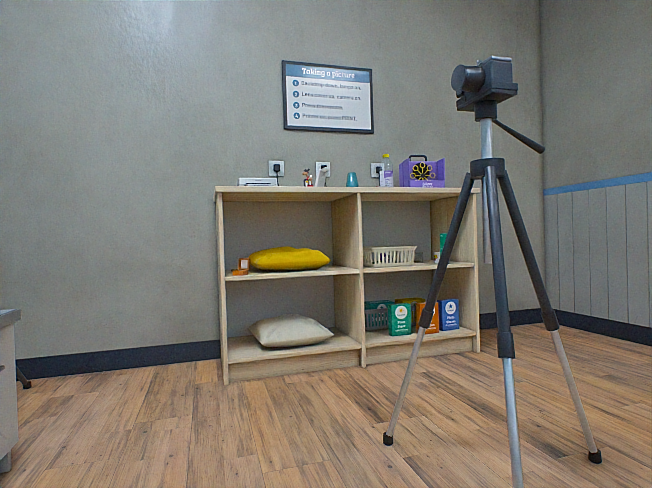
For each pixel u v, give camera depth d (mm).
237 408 1510
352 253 2018
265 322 1993
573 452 1139
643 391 1551
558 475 1034
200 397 1628
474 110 996
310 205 2299
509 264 2711
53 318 1947
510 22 2708
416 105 2507
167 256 2094
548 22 2708
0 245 1884
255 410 1487
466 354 2098
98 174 2001
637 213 2185
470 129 2620
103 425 1402
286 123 2256
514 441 754
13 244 1899
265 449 1208
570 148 2578
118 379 1876
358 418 1395
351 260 2036
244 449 1211
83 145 1982
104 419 1450
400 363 1984
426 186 2207
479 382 1698
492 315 2669
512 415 769
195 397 1630
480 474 1049
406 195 2126
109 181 2015
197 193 2136
